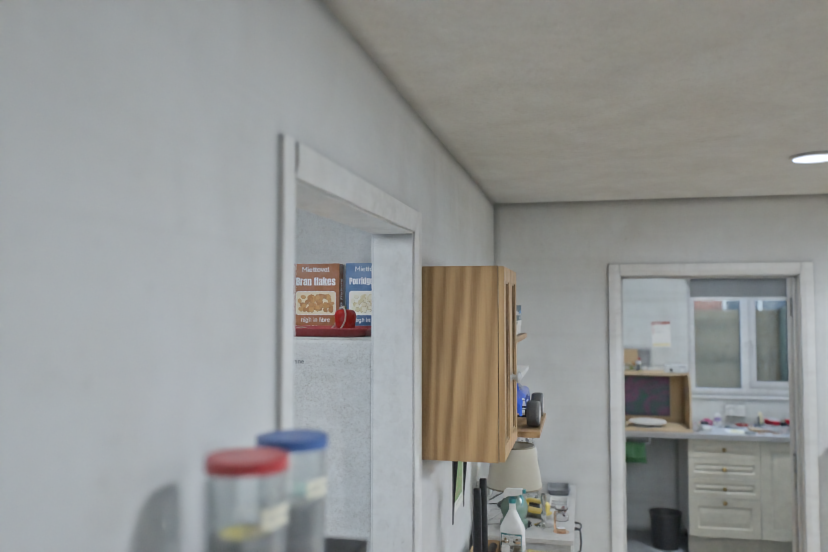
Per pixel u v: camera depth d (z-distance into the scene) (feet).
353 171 5.353
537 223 13.892
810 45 5.535
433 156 8.300
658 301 20.225
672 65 5.994
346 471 7.611
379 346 7.247
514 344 8.633
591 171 10.695
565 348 13.670
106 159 2.557
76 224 2.401
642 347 20.260
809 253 12.832
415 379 7.177
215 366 3.303
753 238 13.043
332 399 7.681
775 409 19.448
